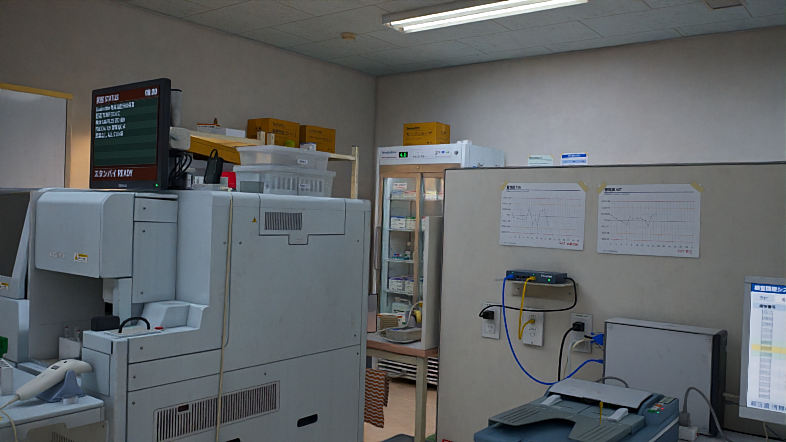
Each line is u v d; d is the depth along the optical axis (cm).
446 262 240.7
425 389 242.9
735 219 183.6
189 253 184.8
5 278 196.6
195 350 176.1
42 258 189.8
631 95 466.6
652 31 434.6
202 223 181.5
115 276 173.5
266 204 194.3
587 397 165.2
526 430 150.3
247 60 487.2
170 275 186.7
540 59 508.7
